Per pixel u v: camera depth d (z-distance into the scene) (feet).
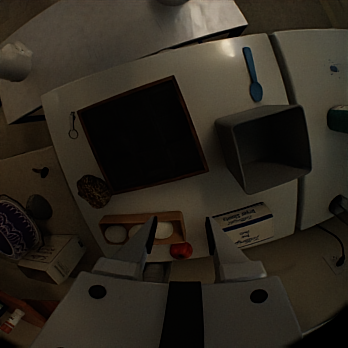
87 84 1.572
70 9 1.925
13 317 0.670
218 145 1.487
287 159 1.203
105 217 1.678
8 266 2.109
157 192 1.627
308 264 1.203
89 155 1.671
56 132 1.692
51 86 2.113
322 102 1.273
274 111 0.905
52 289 1.674
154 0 1.774
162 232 1.445
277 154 1.372
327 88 1.241
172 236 1.616
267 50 1.298
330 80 1.222
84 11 1.906
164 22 1.806
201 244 1.654
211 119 1.465
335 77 1.204
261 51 1.309
